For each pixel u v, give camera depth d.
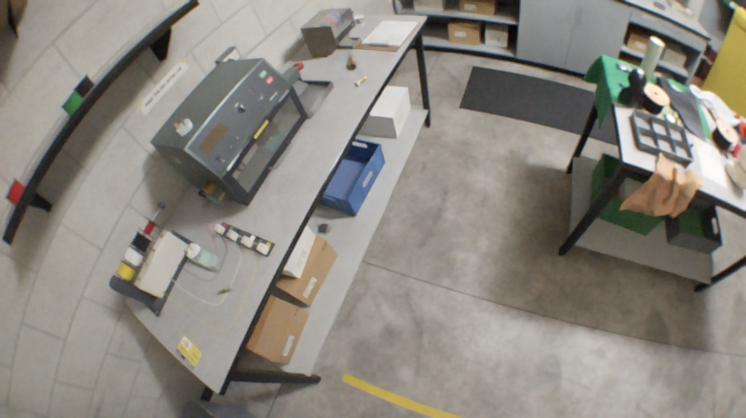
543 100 2.082
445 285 1.557
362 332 1.515
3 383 0.306
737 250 1.104
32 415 0.386
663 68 1.744
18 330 0.429
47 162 0.428
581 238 1.337
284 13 1.304
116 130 0.753
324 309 1.431
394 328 1.495
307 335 1.378
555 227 1.580
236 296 0.808
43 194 0.535
